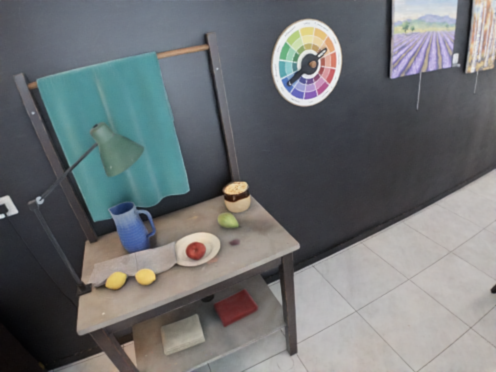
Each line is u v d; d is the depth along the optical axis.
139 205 1.234
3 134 0.961
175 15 1.035
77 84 0.952
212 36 1.064
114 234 1.250
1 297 1.194
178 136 1.237
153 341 1.286
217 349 1.211
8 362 1.088
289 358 1.386
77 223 1.211
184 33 1.075
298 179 1.602
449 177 2.276
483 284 1.523
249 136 1.373
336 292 1.705
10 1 0.809
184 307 1.447
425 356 1.250
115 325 0.890
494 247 1.749
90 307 0.885
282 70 1.286
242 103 1.290
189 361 1.176
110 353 0.916
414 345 1.313
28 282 1.221
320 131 1.527
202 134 1.276
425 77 1.687
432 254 1.822
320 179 1.669
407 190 2.081
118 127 1.044
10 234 1.108
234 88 1.247
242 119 1.322
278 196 1.595
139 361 1.200
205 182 1.380
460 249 1.805
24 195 1.075
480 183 2.439
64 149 1.025
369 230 2.063
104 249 1.160
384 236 2.068
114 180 1.155
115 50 1.006
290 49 1.258
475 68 1.814
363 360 1.305
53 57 0.933
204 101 1.219
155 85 1.050
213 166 1.362
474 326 1.315
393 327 1.427
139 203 1.226
